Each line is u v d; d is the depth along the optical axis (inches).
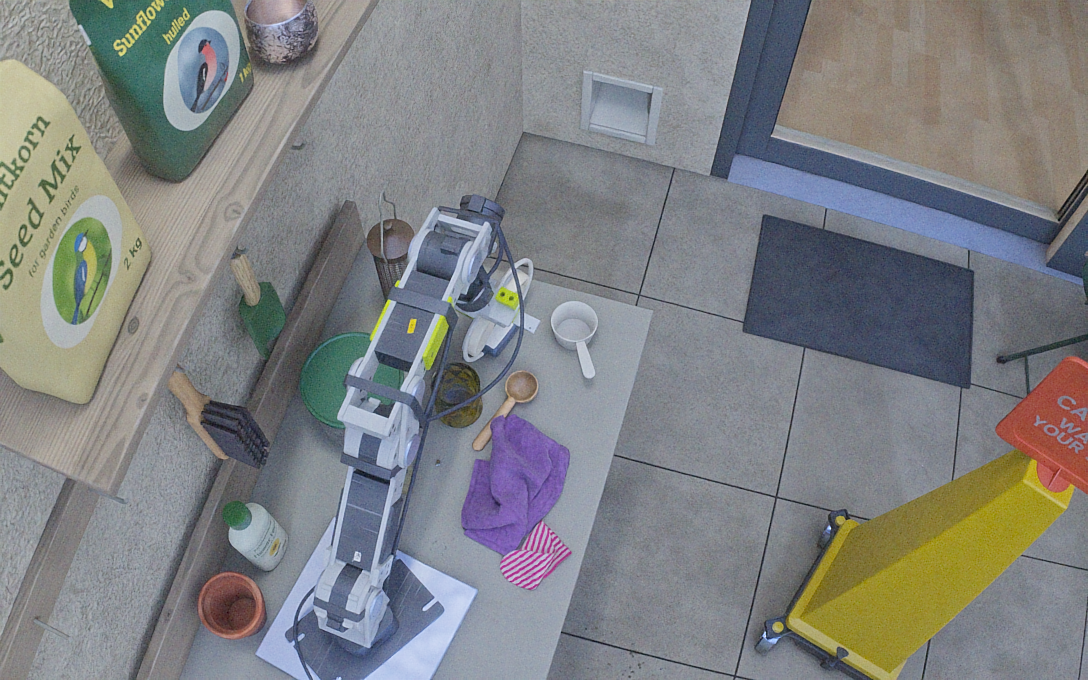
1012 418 47.81
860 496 90.72
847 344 98.98
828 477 91.78
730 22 88.48
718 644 83.61
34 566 34.51
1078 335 100.00
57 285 25.51
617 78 100.14
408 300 42.93
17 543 33.53
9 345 24.81
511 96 102.24
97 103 32.58
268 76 36.08
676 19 90.38
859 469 92.16
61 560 36.08
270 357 54.49
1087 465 46.29
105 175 27.10
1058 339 99.71
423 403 57.88
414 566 52.23
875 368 97.84
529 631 51.02
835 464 92.46
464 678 49.63
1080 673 80.31
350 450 42.44
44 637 36.48
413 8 64.27
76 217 25.94
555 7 93.77
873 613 70.11
